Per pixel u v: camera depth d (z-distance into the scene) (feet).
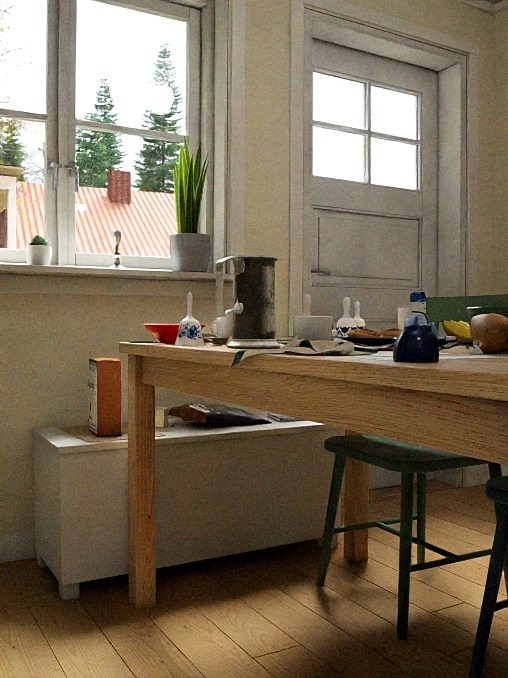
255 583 6.652
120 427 6.590
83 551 6.218
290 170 8.823
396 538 8.071
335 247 9.901
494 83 10.778
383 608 6.058
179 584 6.610
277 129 8.741
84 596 6.287
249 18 8.490
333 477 6.479
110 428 6.545
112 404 6.541
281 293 8.837
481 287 10.726
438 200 10.851
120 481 6.382
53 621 5.737
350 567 7.101
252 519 7.123
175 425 7.355
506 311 4.387
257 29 8.552
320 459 7.545
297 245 8.902
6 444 7.152
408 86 10.506
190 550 6.769
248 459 7.079
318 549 7.675
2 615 5.834
